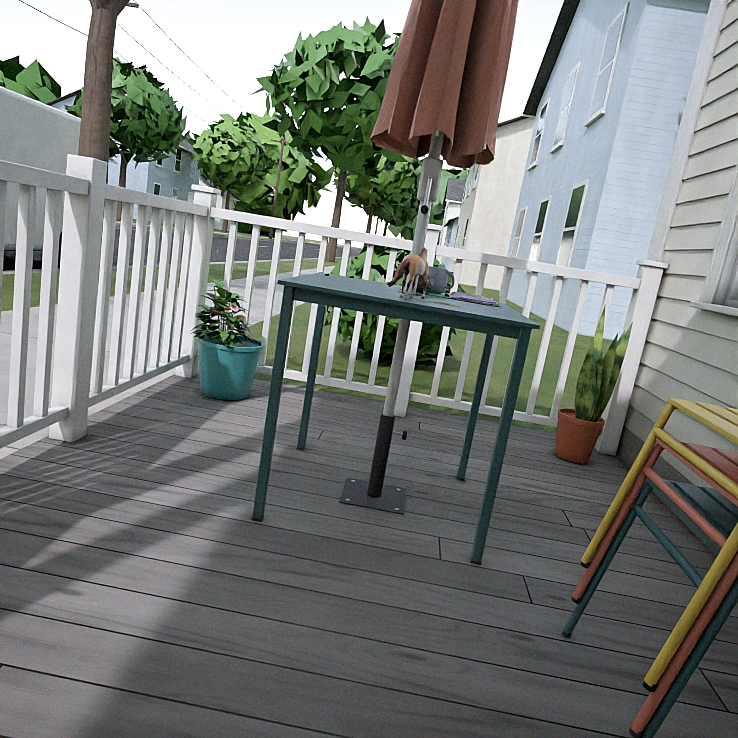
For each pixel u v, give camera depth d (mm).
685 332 2614
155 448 2188
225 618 1317
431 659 1297
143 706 1048
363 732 1072
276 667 1196
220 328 3174
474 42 1730
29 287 1769
